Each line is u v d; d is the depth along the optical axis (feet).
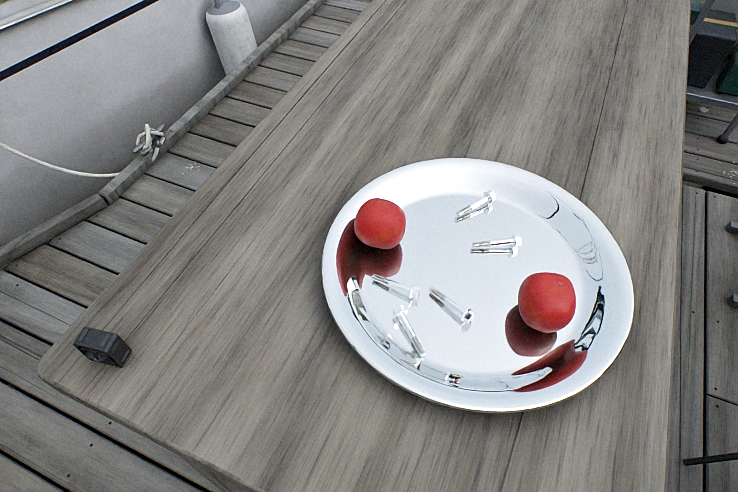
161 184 6.200
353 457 1.449
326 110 2.524
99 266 5.459
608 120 2.453
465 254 1.922
